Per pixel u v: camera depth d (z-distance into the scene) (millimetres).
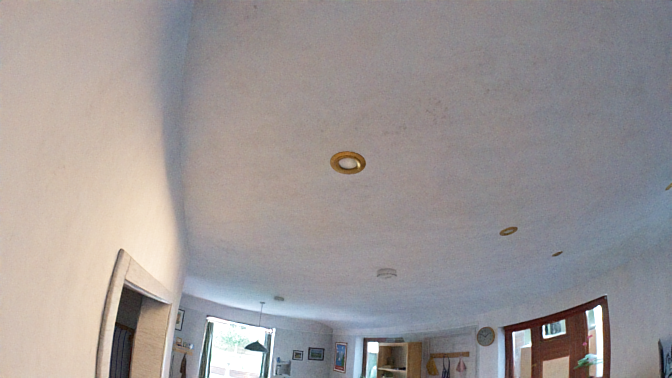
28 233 99
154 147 414
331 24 342
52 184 134
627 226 866
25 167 90
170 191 639
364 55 385
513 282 1784
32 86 75
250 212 890
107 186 260
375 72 411
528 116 433
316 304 2793
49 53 80
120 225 332
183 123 533
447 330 2875
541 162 543
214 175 709
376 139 550
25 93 70
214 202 852
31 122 86
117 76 200
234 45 373
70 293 173
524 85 375
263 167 662
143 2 173
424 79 411
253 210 875
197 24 331
